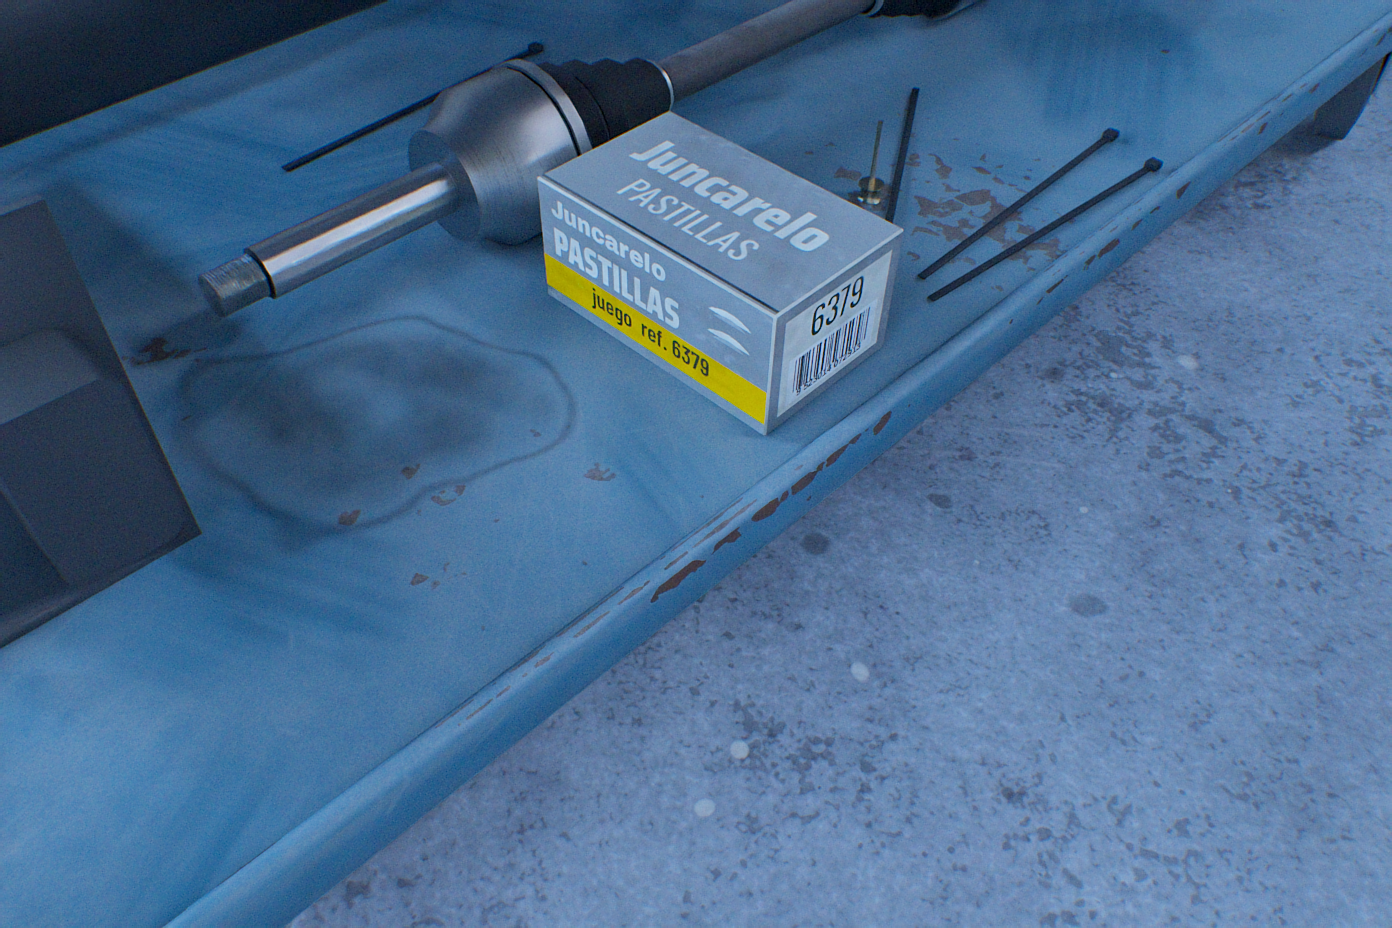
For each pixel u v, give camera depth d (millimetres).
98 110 707
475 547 467
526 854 531
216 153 675
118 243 610
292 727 408
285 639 434
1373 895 525
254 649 430
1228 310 830
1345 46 750
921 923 512
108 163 665
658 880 524
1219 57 785
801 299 474
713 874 526
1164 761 572
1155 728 585
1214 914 518
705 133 565
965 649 617
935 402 534
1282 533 680
